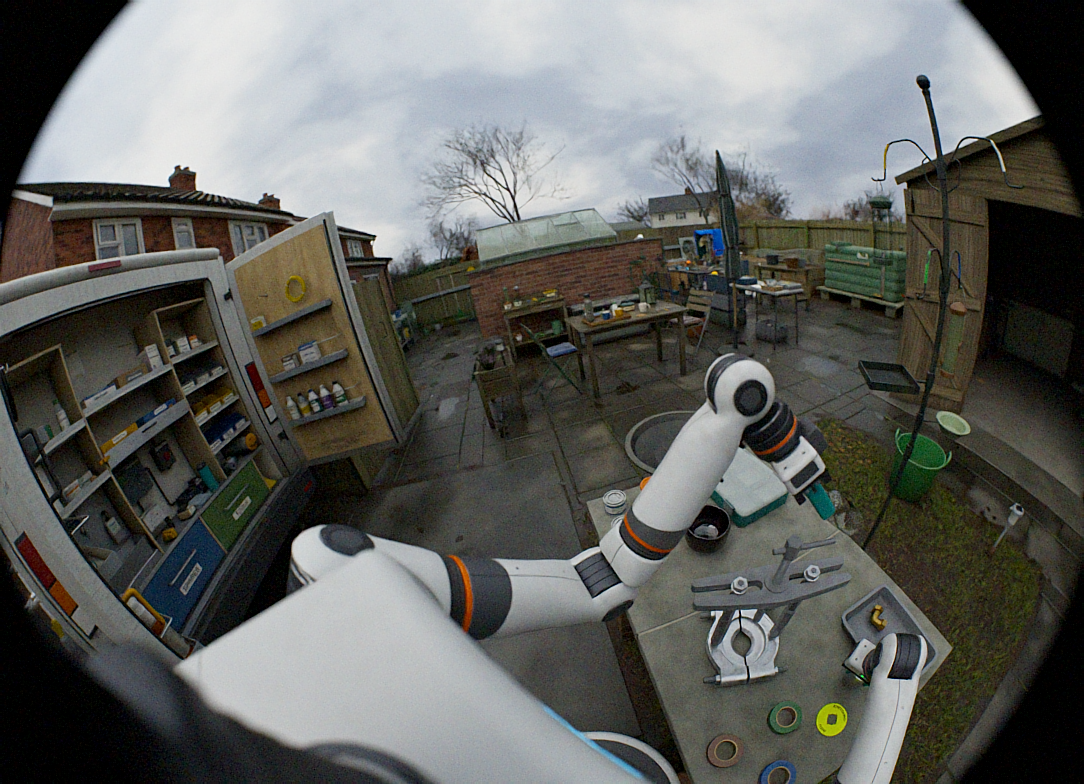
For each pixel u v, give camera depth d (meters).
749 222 7.902
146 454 0.946
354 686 0.077
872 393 2.143
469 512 2.152
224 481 1.354
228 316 1.517
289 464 1.950
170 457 1.088
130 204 1.960
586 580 0.371
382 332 3.345
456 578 0.262
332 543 0.204
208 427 1.523
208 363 1.488
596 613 0.343
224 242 5.023
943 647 0.186
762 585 0.357
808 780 0.157
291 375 1.655
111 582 0.388
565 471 2.378
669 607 0.579
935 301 1.359
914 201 1.203
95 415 0.603
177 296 1.293
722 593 0.567
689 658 0.461
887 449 1.530
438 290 9.392
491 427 3.214
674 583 0.630
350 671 0.083
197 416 1.247
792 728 0.250
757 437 0.288
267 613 0.105
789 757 0.212
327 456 1.985
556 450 2.654
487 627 0.256
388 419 1.961
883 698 0.132
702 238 8.907
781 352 3.402
